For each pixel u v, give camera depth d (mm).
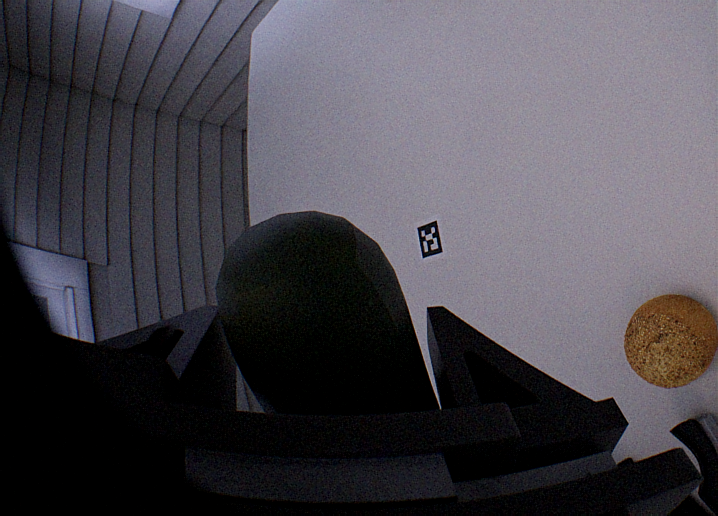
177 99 1556
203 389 64
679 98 404
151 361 50
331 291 82
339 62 745
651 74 425
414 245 546
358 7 748
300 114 795
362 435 54
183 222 1493
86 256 1091
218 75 1489
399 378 90
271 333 74
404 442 55
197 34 1264
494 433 59
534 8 524
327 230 93
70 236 1068
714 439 281
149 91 1466
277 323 75
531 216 460
